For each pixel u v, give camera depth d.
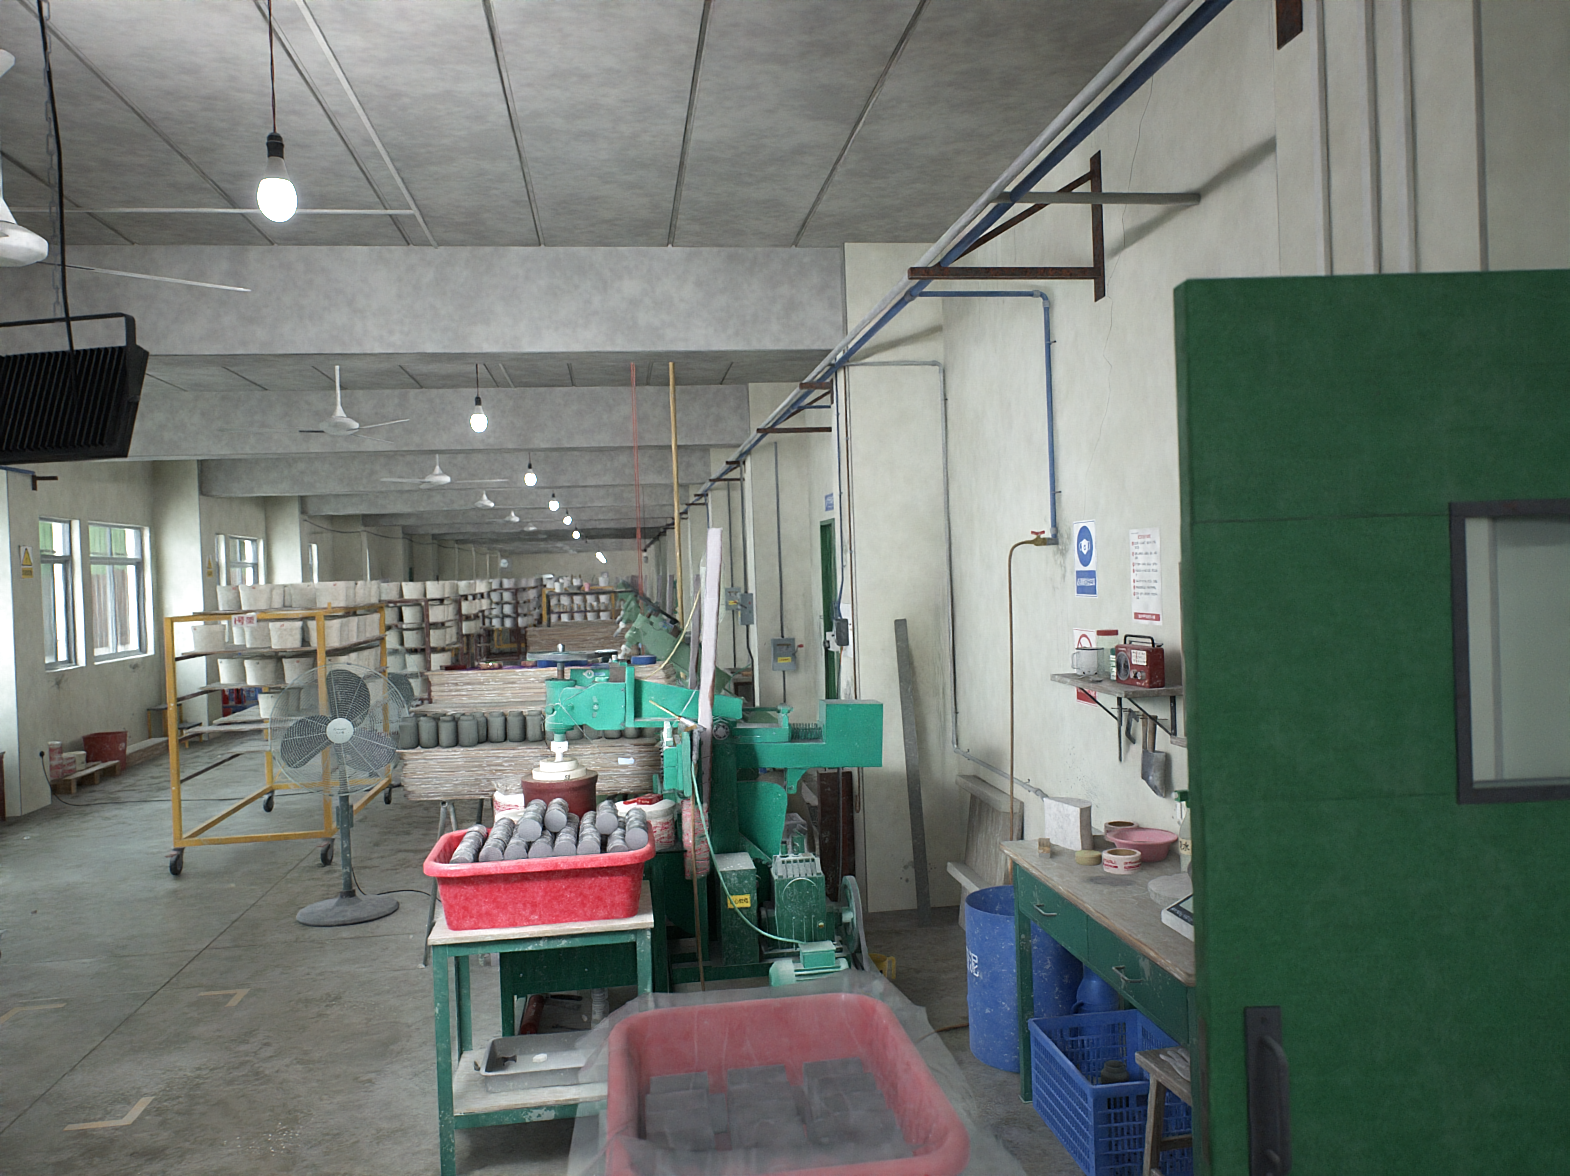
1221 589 1.426
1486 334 1.437
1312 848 1.434
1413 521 1.435
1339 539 1.432
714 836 4.140
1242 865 1.431
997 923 3.871
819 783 5.922
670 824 3.963
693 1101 1.933
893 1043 1.960
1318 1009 1.436
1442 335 1.434
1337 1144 1.438
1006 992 3.861
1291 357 1.427
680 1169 1.724
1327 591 1.432
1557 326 1.440
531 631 13.078
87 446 2.058
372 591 8.763
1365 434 1.432
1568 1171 1.450
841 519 5.947
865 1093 1.924
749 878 3.881
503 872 3.255
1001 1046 3.876
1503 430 1.439
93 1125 3.726
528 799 4.097
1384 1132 1.441
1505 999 1.445
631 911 3.368
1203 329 1.423
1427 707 1.438
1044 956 3.837
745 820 4.231
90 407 2.069
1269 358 1.426
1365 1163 1.440
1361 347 1.431
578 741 5.214
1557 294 1.440
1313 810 1.433
